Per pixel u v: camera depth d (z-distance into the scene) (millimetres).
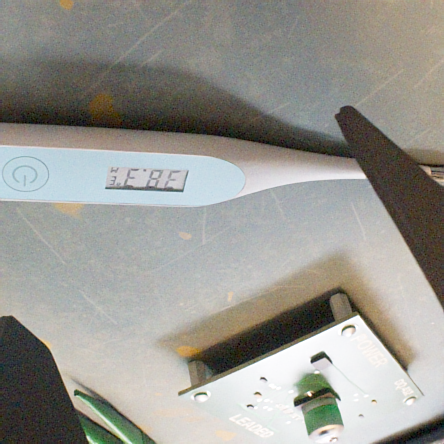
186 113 131
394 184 74
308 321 196
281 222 160
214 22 116
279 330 197
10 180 123
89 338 183
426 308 204
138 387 209
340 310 183
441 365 240
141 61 120
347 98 135
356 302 193
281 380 197
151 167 127
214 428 243
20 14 108
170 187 133
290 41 122
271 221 159
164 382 209
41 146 119
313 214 160
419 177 72
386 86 134
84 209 146
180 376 208
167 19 114
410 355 228
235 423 215
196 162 128
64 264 158
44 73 118
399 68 131
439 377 249
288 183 143
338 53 126
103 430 226
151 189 132
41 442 102
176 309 179
